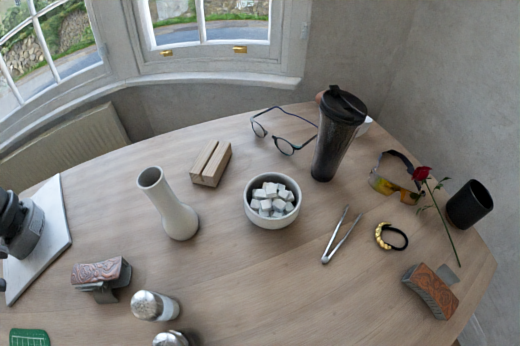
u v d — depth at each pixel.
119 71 0.653
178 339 0.139
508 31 0.202
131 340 0.173
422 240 0.284
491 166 0.447
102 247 0.260
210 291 0.238
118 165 0.389
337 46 0.564
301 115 0.525
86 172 0.372
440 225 0.302
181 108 0.825
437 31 0.466
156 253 0.267
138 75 0.694
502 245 0.409
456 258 0.251
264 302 0.232
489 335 0.369
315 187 0.363
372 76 0.727
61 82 0.550
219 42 0.591
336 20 0.484
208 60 0.629
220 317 0.215
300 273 0.260
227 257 0.273
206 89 0.728
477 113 0.454
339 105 0.258
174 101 0.799
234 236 0.296
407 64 0.679
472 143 0.511
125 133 0.841
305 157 0.415
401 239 0.289
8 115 0.426
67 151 0.674
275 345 0.193
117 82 0.674
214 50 0.610
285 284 0.249
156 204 0.221
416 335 0.179
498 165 0.415
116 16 0.468
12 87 0.372
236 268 0.263
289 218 0.267
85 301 0.193
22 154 0.507
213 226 0.306
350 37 0.548
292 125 0.491
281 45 0.548
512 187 0.365
